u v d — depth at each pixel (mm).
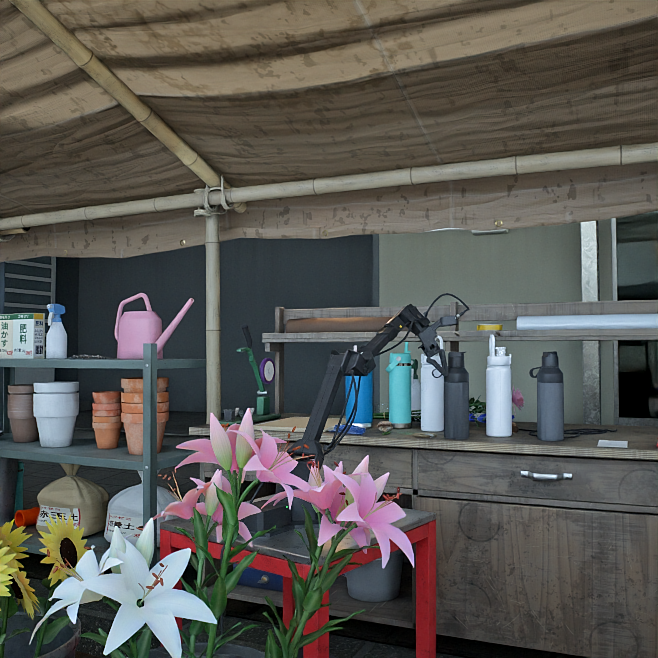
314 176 2378
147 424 2431
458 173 2139
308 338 2639
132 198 2714
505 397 2020
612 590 1772
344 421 2374
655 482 1754
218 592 689
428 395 2165
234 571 741
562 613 1820
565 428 2228
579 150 2003
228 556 714
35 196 2772
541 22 1566
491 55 1684
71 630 905
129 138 2307
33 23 1838
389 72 1776
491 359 2039
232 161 2385
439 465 1984
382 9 1561
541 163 2036
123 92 2040
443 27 1603
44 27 1787
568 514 1823
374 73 1785
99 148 2367
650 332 2159
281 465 743
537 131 1984
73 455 2578
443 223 2345
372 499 711
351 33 1647
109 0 1698
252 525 1515
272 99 1949
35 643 942
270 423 2311
